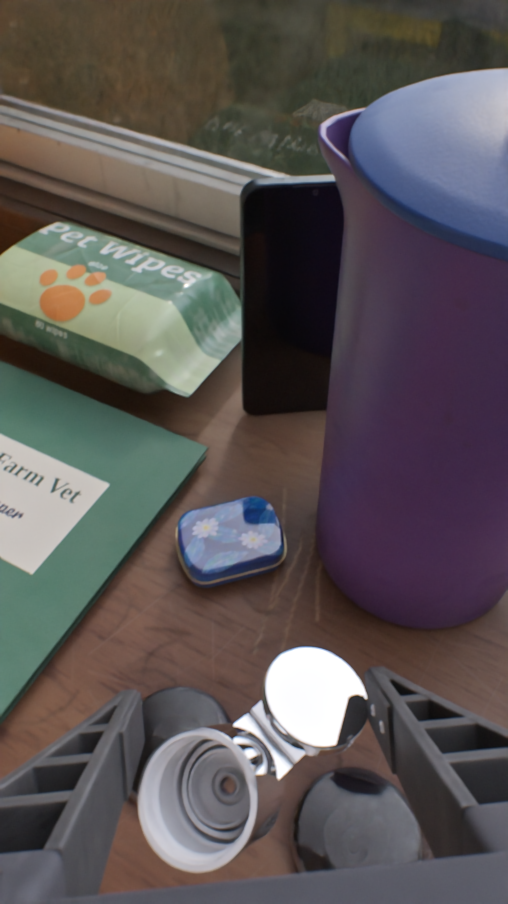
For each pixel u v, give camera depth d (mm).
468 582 303
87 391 459
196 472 413
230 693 321
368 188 195
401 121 204
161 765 146
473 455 232
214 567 347
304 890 71
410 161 190
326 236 345
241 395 459
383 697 144
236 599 355
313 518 391
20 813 107
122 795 135
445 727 125
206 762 158
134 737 148
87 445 411
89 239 477
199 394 459
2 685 310
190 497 400
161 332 417
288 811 287
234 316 471
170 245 537
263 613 349
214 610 350
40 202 579
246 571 355
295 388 429
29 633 328
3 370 455
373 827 277
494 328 190
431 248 184
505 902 67
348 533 315
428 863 73
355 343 239
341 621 347
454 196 178
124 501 383
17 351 486
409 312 204
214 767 158
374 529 294
